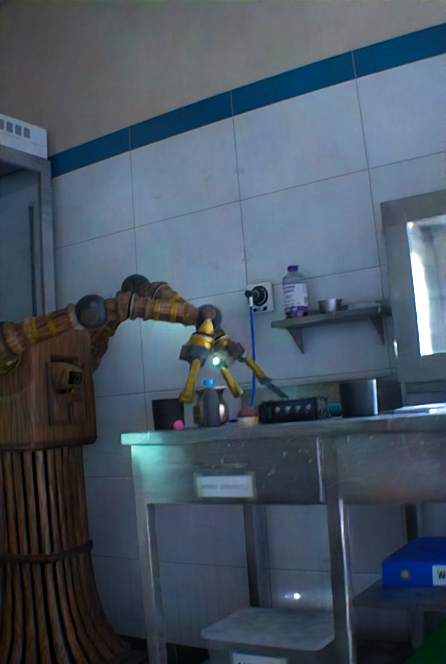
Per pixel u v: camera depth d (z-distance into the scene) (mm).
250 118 2307
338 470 1454
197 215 2406
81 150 2732
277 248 2229
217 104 2384
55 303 2764
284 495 1520
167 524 2412
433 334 2122
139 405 2504
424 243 2166
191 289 2404
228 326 2315
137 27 2618
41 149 2759
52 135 2841
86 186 2705
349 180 2102
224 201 2348
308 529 2119
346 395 1558
